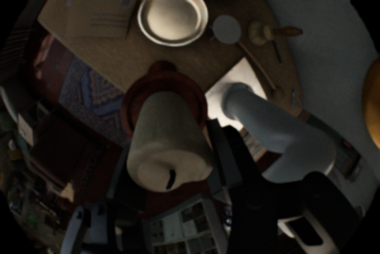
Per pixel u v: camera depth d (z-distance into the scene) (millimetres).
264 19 247
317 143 111
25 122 434
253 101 260
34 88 700
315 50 206
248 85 331
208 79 319
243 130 444
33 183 793
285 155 156
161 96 76
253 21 246
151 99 77
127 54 242
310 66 281
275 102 416
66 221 2205
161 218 2722
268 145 207
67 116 1101
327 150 95
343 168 630
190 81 85
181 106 68
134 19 202
